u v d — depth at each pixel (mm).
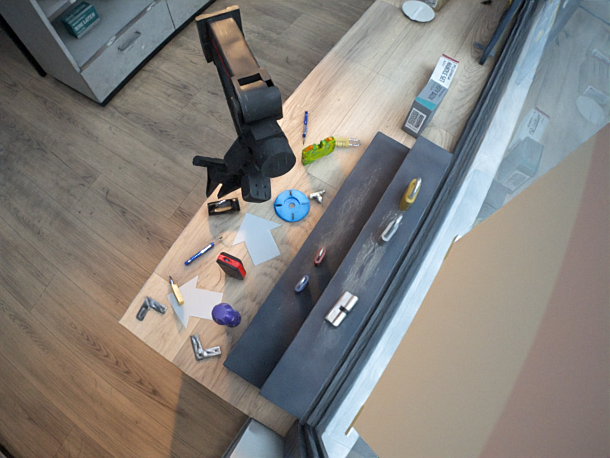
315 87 1081
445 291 430
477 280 345
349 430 447
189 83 1859
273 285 900
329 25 2011
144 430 1356
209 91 1843
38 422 1337
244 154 643
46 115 1797
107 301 1509
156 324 864
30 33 1380
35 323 1466
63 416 1353
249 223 945
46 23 1204
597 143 233
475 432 193
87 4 1477
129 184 1676
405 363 411
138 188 1670
